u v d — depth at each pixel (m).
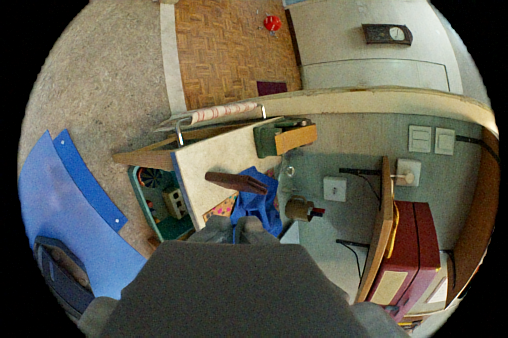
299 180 0.730
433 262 0.223
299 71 2.554
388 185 0.346
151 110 0.929
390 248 0.270
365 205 0.608
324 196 0.659
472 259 0.191
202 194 0.381
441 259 0.444
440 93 0.324
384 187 0.343
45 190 0.189
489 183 0.187
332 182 0.622
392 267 0.271
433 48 1.191
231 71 1.426
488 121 0.180
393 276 0.272
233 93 1.475
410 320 0.566
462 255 0.290
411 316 0.572
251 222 0.125
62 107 0.471
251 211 0.497
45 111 0.370
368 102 0.475
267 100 0.662
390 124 0.468
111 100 0.715
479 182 0.271
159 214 1.015
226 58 1.360
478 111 0.218
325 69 2.297
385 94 0.435
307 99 0.581
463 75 0.930
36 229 0.141
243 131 0.476
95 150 0.680
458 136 0.322
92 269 0.276
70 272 0.192
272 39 1.903
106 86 0.671
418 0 0.775
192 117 0.401
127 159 0.592
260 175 0.540
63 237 0.222
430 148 0.408
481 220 0.212
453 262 0.345
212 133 0.809
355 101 0.497
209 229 0.121
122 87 0.752
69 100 0.500
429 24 0.985
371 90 0.463
